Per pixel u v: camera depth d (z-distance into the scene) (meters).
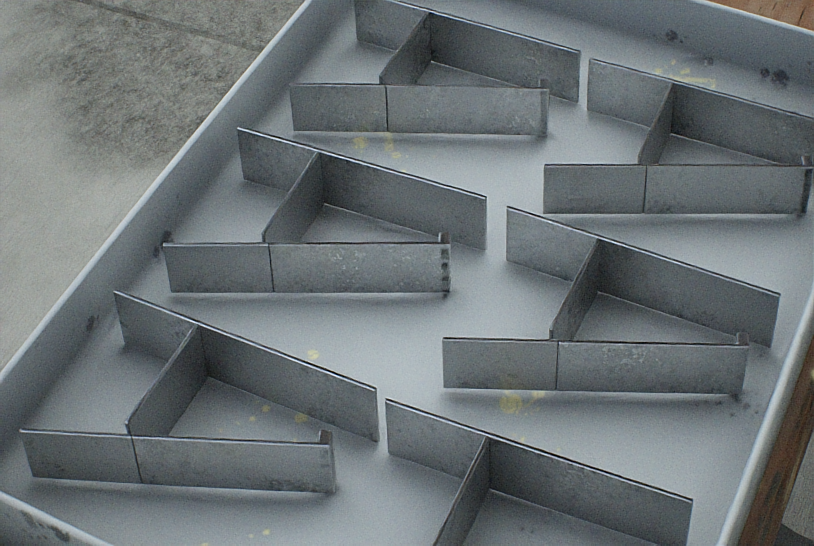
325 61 0.608
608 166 0.526
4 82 1.382
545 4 0.618
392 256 0.506
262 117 0.578
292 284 0.515
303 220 0.535
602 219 0.541
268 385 0.481
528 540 0.447
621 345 0.469
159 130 1.322
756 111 0.547
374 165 0.529
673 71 0.598
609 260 0.504
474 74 0.600
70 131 1.327
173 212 0.534
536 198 0.549
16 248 1.226
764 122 0.548
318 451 0.447
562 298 0.514
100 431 0.481
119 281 0.512
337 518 0.455
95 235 1.233
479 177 0.558
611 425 0.476
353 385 0.461
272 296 0.520
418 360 0.498
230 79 1.368
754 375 0.487
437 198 0.524
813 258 0.523
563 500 0.447
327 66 0.607
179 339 0.489
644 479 0.460
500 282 0.521
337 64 0.608
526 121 0.566
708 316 0.498
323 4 0.602
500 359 0.476
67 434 0.451
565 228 0.505
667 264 0.493
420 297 0.517
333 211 0.548
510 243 0.520
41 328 0.475
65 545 0.425
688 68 0.598
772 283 0.515
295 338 0.506
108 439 0.451
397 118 0.570
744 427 0.472
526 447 0.441
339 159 0.533
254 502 0.460
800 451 0.486
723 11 0.580
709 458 0.465
